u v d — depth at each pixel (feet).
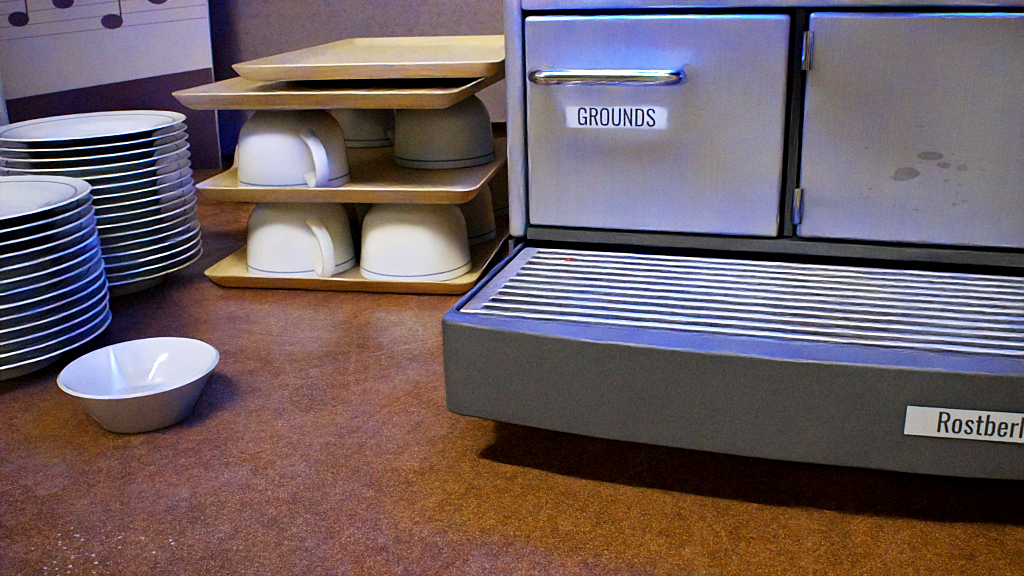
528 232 1.917
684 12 2.545
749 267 1.733
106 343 2.233
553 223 1.886
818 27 1.632
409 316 2.360
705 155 1.757
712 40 1.692
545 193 1.871
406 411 1.844
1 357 1.996
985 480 1.533
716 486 1.545
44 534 1.452
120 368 1.927
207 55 4.154
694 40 1.701
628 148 1.796
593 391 1.437
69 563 1.377
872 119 1.651
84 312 2.108
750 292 1.599
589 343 1.416
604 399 1.435
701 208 1.789
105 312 2.165
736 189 1.760
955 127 1.615
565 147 1.831
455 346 1.513
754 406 1.361
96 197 2.386
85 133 2.684
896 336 1.398
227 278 2.582
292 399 1.910
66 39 4.192
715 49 1.695
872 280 1.643
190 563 1.373
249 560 1.378
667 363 1.385
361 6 4.270
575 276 1.717
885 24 1.599
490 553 1.383
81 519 1.492
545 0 1.761
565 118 1.814
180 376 1.938
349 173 2.655
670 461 1.629
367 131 3.173
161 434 1.773
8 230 1.875
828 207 1.719
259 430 1.781
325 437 1.747
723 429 1.387
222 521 1.480
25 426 1.816
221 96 2.407
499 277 1.716
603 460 1.639
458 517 1.478
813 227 1.737
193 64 4.169
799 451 1.362
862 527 1.417
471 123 2.798
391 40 3.666
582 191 1.848
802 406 1.340
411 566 1.356
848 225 1.718
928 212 1.670
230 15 4.365
